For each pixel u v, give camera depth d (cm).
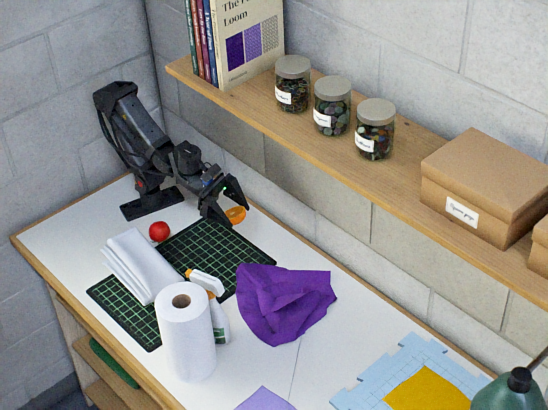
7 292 254.4
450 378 191.5
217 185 214.1
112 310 213.4
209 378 196.0
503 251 141.8
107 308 214.0
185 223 238.1
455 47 153.3
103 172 257.9
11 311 259.6
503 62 146.3
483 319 187.3
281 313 207.7
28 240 235.5
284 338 200.1
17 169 234.3
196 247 229.9
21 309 262.2
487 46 147.3
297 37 189.0
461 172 143.3
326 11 176.8
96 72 237.0
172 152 213.7
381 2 162.5
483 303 184.4
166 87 252.1
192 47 184.6
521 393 142.4
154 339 205.4
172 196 246.0
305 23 184.2
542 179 141.0
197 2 173.7
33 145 234.1
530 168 143.4
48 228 239.0
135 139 230.2
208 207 211.7
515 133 152.4
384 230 200.1
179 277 218.1
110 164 258.4
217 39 174.8
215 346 203.3
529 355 181.2
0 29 209.2
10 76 217.9
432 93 164.0
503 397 143.1
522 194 138.3
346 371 195.8
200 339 186.1
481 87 153.6
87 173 253.5
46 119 232.9
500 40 144.4
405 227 193.0
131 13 235.5
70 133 241.3
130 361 201.1
